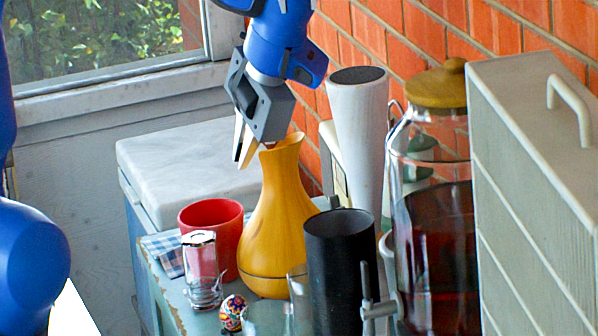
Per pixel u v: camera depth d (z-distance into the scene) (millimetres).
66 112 3948
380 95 2488
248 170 3562
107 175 4042
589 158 1574
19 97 3959
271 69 2549
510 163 1731
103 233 4073
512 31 2335
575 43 2127
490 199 1846
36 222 1976
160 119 4045
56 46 3976
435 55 2679
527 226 1683
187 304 2702
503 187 1777
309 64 2553
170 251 2857
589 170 1546
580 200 1484
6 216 1988
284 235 2630
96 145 4017
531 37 2269
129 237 3882
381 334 2284
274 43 2527
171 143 3782
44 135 3970
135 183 3637
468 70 1875
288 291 2637
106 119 4001
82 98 3950
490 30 2419
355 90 2471
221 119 3895
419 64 2767
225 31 4037
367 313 2101
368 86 2471
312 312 2369
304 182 3704
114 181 4050
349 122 2495
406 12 2792
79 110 3955
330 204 2859
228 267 2748
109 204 4060
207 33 4046
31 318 2007
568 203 1503
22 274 1957
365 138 2501
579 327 1524
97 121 3997
